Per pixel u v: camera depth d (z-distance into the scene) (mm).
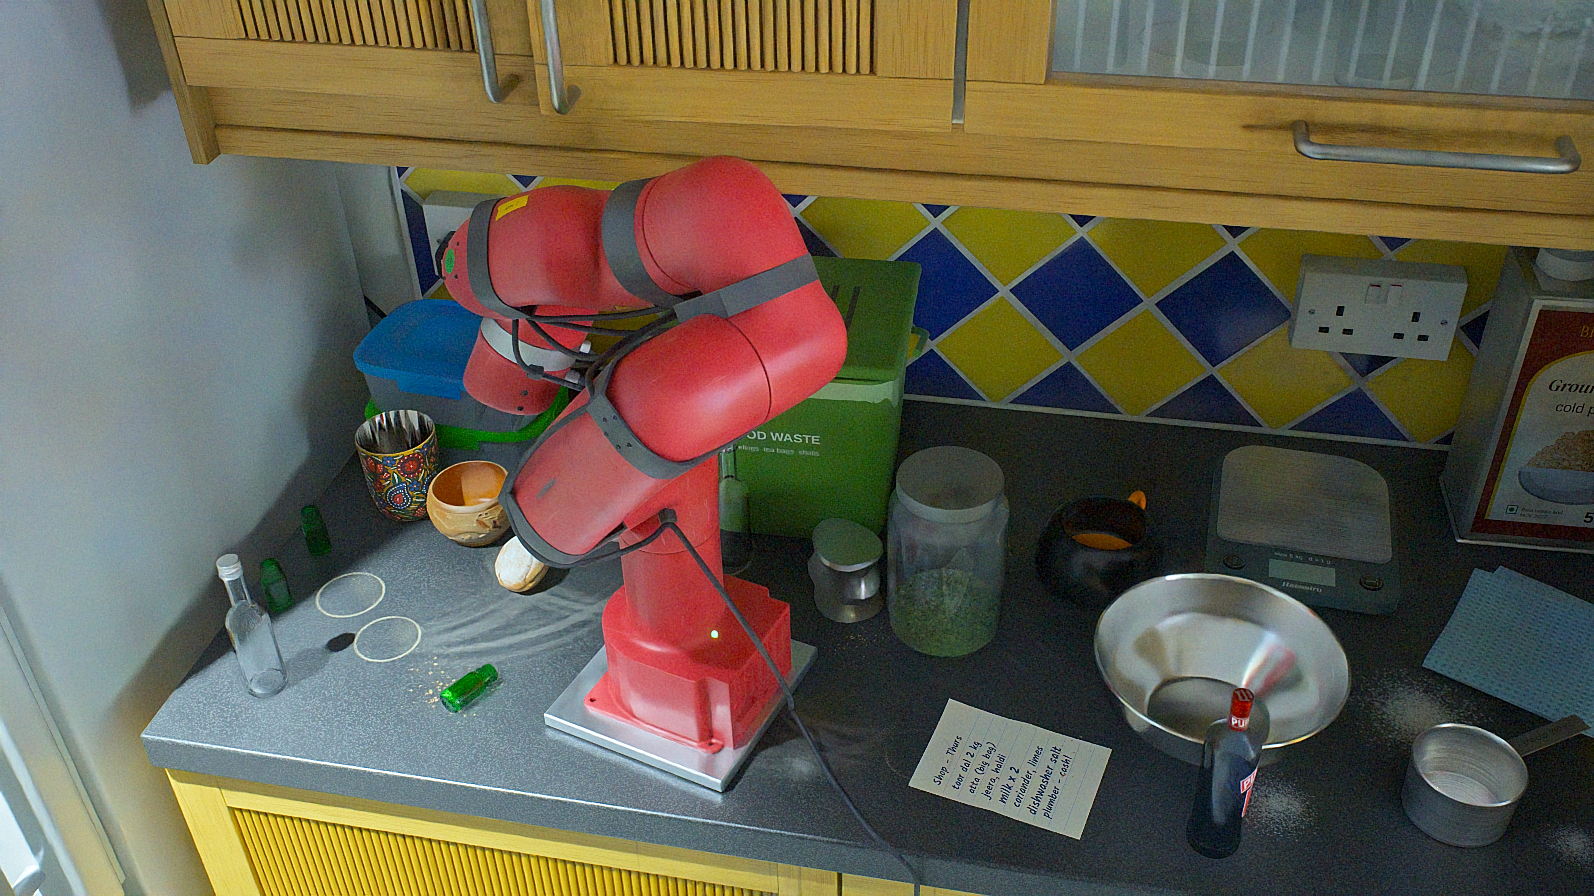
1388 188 1003
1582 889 1092
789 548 1431
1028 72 982
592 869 1261
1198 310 1496
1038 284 1516
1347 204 1009
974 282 1530
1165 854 1127
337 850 1320
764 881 1212
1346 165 999
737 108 1030
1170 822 1152
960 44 1002
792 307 922
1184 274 1477
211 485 1414
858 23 991
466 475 1477
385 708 1273
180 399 1351
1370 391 1510
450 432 1494
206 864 1370
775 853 1169
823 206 1515
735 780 1198
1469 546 1407
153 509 1328
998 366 1583
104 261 1227
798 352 922
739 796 1184
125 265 1254
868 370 1292
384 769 1217
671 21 1004
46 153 1147
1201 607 1279
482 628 1351
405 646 1334
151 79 1263
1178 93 969
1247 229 1435
